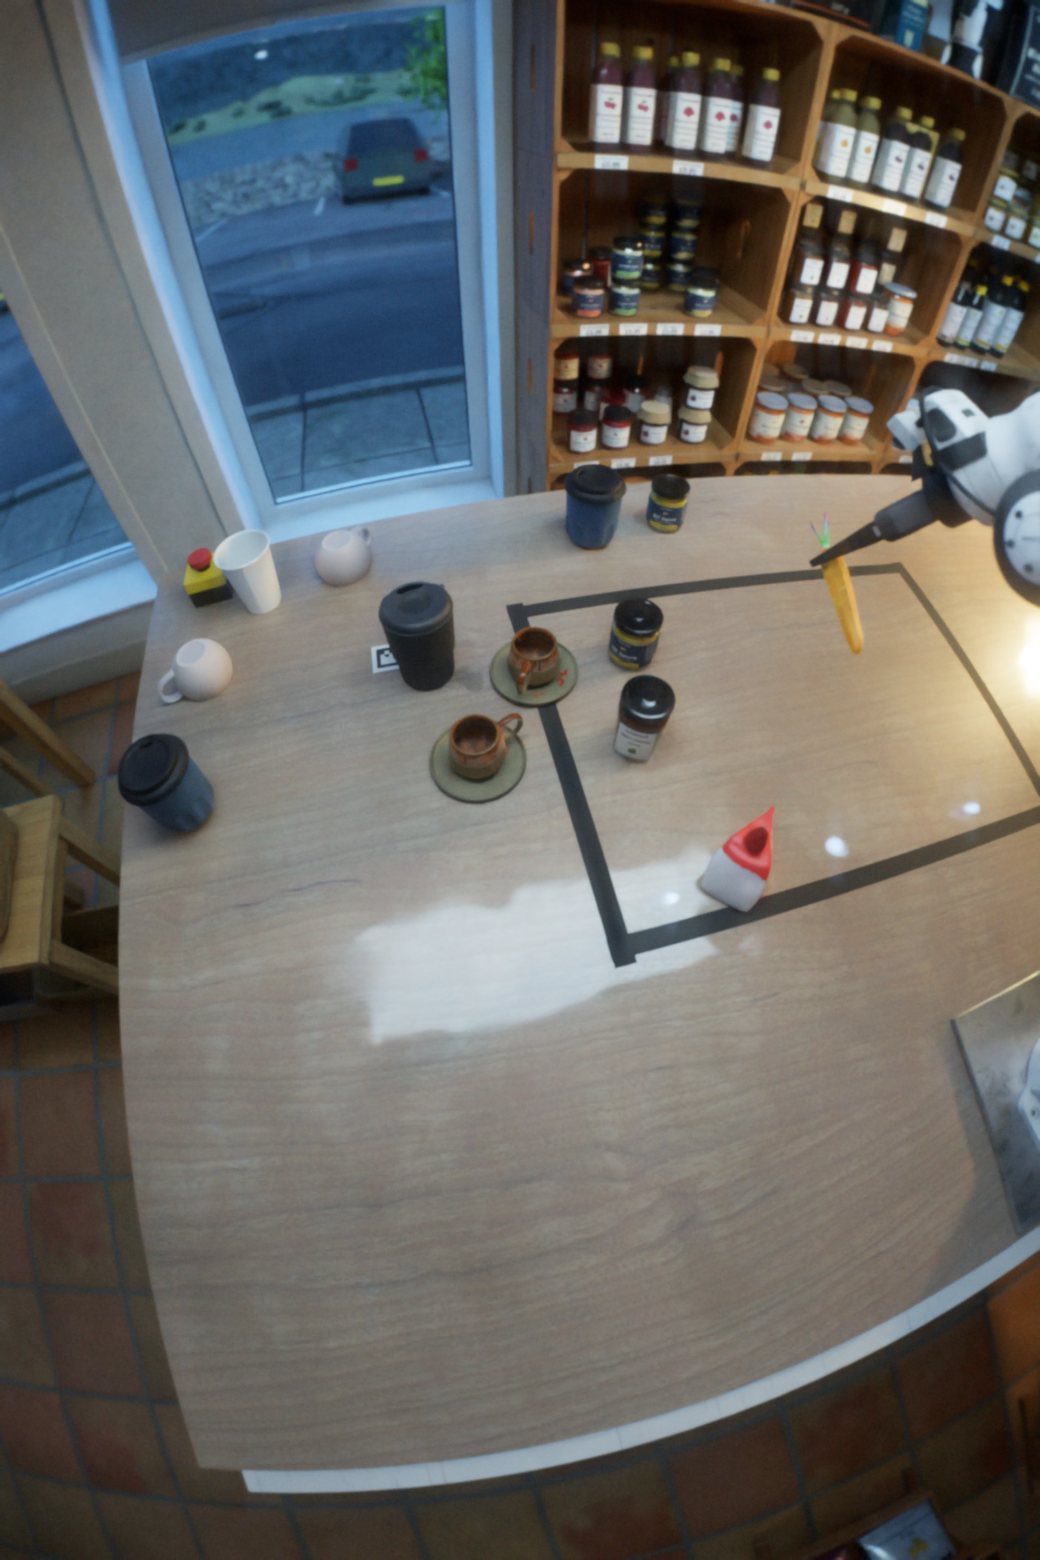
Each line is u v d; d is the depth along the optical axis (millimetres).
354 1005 620
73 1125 1231
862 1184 526
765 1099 575
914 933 656
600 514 867
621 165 736
